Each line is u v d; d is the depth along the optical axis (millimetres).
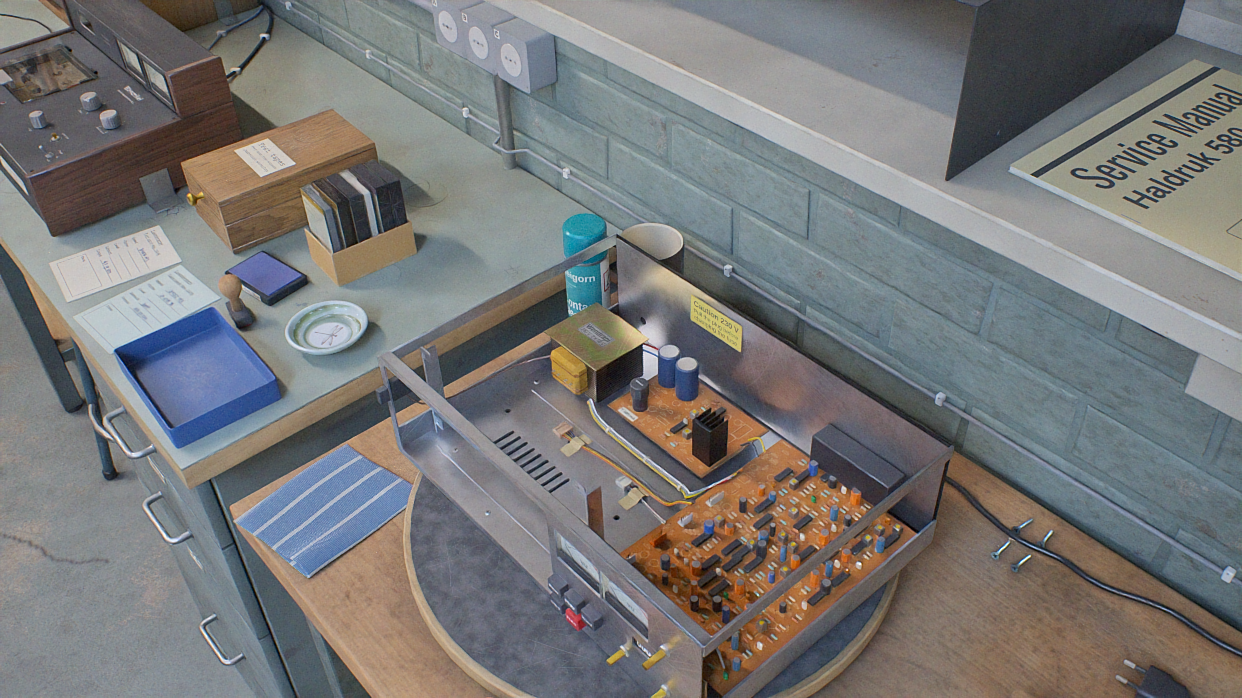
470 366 1441
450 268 1418
